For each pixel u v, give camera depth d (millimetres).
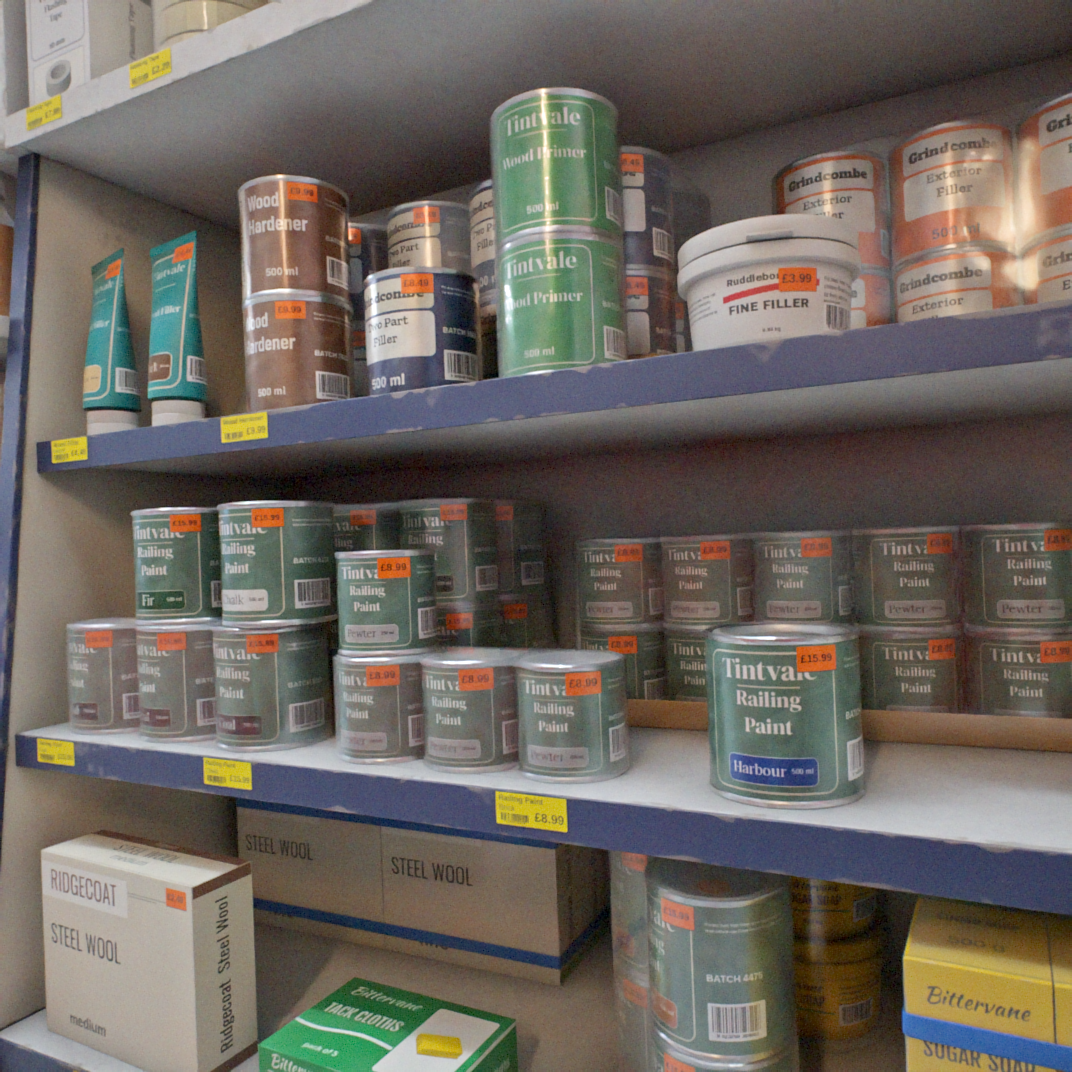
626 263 688
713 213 863
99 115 762
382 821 894
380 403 631
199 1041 672
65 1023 754
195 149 834
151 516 727
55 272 842
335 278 730
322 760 646
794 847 470
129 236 917
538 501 887
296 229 711
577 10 637
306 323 712
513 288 604
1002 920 474
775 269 534
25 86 822
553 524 950
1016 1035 415
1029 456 740
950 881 435
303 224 712
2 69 805
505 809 553
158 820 923
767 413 656
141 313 927
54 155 835
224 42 671
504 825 554
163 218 956
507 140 605
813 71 735
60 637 833
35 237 823
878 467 796
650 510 898
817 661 491
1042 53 720
